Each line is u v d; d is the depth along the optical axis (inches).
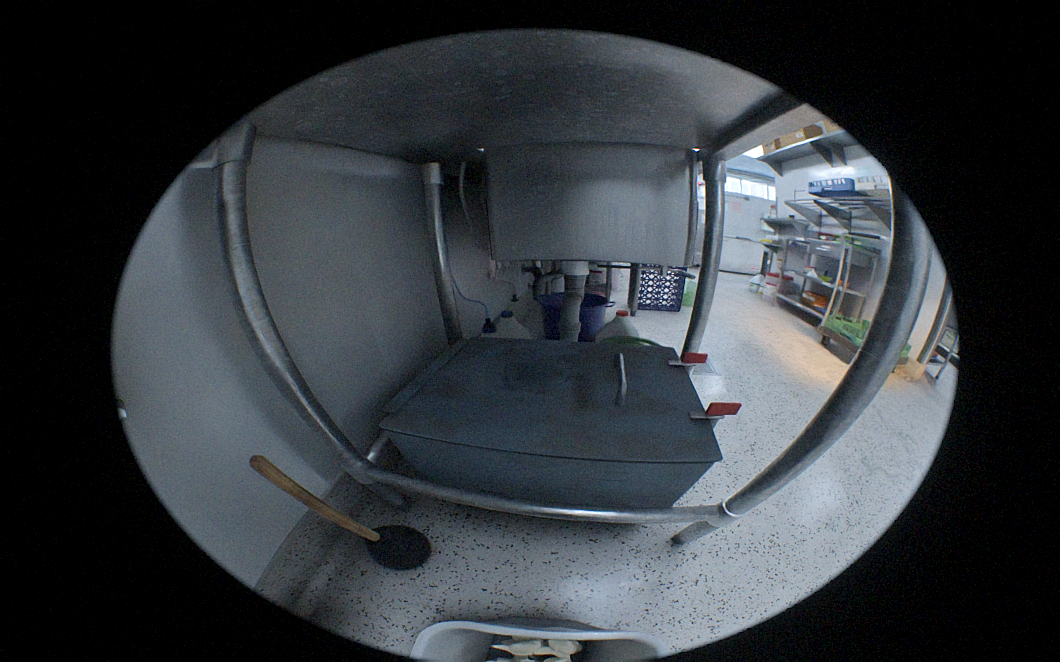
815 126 26.69
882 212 23.98
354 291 18.79
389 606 9.16
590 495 14.06
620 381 14.88
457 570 13.86
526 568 14.36
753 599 7.20
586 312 45.22
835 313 48.76
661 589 11.04
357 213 16.67
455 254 33.67
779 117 4.55
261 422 11.33
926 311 22.11
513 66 4.84
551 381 17.70
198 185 4.30
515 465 13.10
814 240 51.18
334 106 5.44
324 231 14.37
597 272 89.64
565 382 17.53
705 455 10.76
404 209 21.91
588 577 13.23
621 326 39.09
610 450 11.79
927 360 23.34
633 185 18.14
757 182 134.53
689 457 10.81
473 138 14.65
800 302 66.66
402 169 19.33
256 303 8.24
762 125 6.10
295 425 13.90
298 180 10.38
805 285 75.08
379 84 4.66
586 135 14.49
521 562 14.94
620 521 12.08
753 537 13.69
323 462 15.74
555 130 13.63
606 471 12.14
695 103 6.71
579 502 14.92
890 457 14.80
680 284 67.14
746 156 98.48
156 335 5.05
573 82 6.39
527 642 5.70
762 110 5.06
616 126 12.13
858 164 24.27
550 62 4.51
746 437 26.15
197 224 5.62
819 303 62.33
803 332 57.01
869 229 35.21
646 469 11.60
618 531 17.42
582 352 21.52
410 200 22.27
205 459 6.93
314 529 12.52
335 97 4.60
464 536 17.31
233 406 9.58
